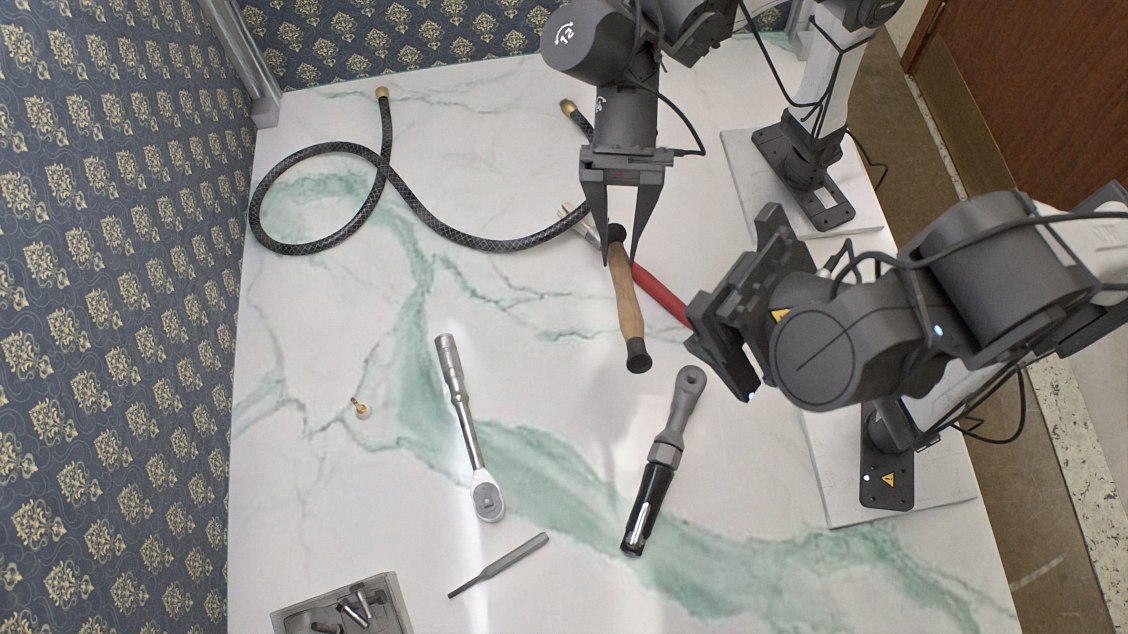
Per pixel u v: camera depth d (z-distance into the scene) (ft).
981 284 1.097
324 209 3.438
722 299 1.466
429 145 3.588
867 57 7.267
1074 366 5.708
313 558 2.731
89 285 2.049
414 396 3.016
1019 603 4.904
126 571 2.026
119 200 2.267
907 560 2.671
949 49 6.317
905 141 6.766
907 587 2.627
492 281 3.241
